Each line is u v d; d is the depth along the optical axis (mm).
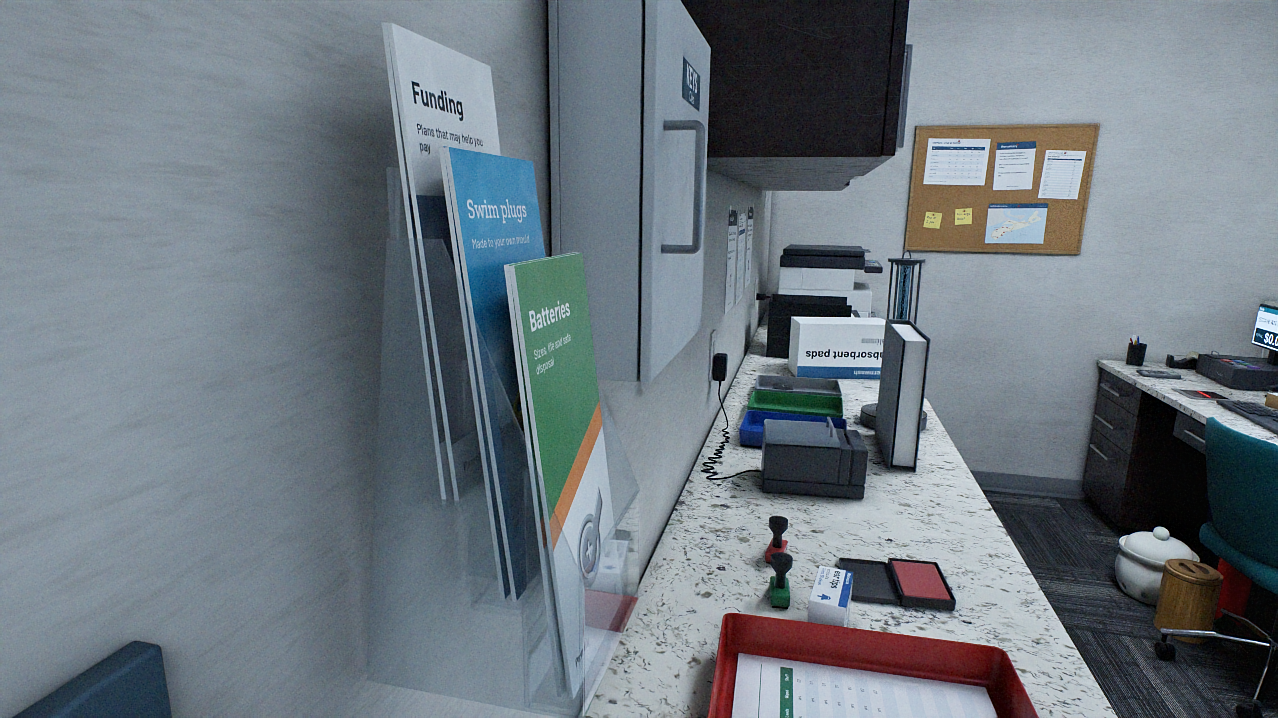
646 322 572
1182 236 3236
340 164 322
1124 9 3103
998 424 3613
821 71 999
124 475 229
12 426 195
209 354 258
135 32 222
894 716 743
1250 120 3079
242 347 273
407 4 366
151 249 233
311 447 316
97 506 221
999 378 3563
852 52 984
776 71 1013
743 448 1584
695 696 778
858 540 1150
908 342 1409
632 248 562
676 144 622
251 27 267
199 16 245
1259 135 3083
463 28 424
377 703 382
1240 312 3245
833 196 3568
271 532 295
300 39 293
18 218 193
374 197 349
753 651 851
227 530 272
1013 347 3515
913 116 3399
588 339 397
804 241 3650
